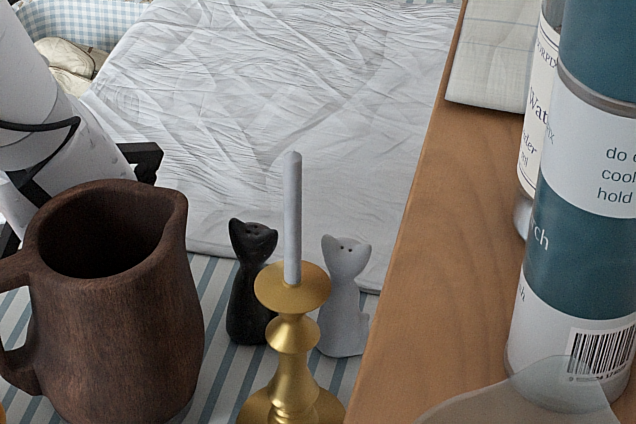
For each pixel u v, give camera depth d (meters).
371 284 1.014
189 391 0.876
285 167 0.723
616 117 0.406
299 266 0.779
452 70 0.674
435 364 0.532
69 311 0.789
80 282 0.775
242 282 0.938
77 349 0.810
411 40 1.291
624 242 0.443
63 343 0.812
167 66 1.252
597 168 0.423
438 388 0.522
